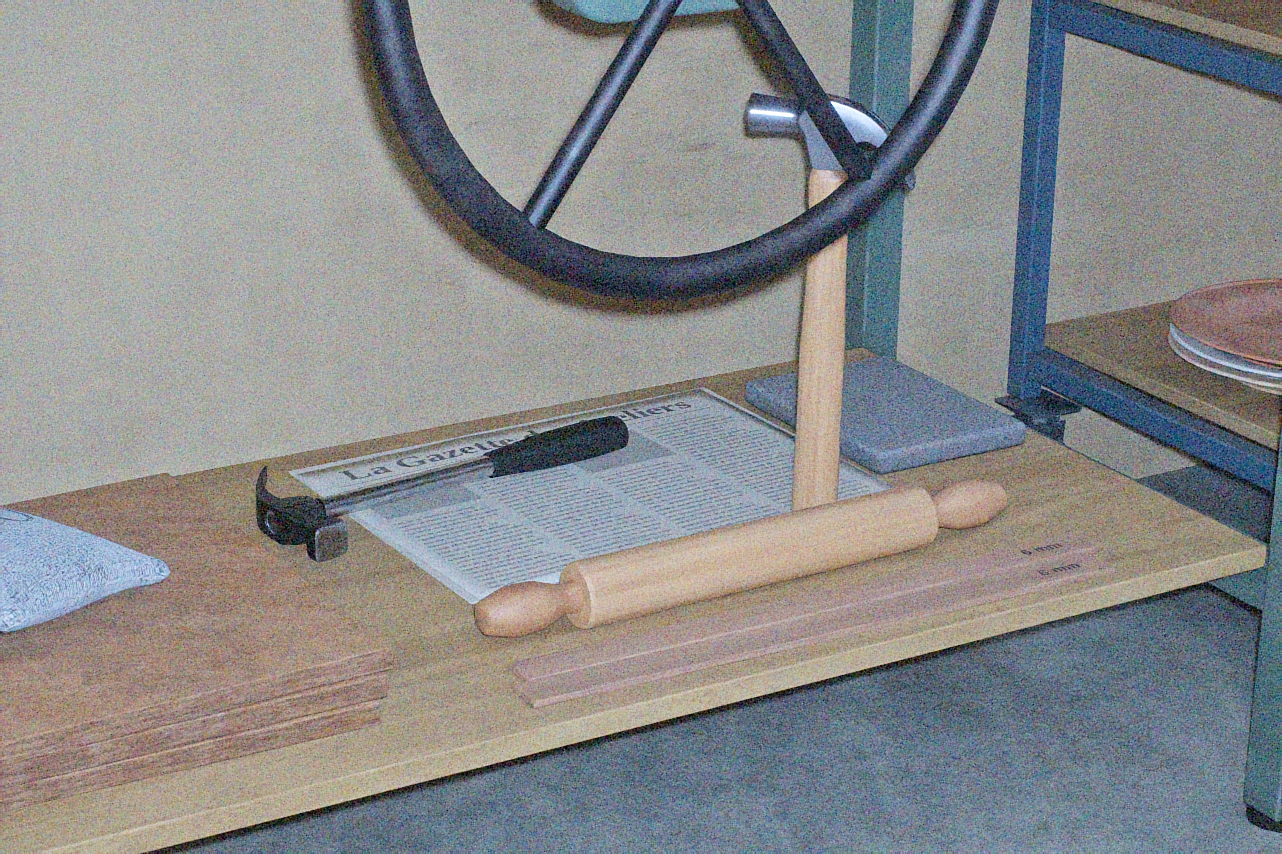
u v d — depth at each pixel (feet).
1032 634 8.098
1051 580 6.547
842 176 6.596
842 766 7.296
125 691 5.601
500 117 7.582
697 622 6.292
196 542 6.334
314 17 7.200
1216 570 6.750
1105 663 7.918
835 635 6.261
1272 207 9.224
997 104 8.475
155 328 7.242
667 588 6.310
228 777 5.594
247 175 7.242
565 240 5.038
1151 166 8.884
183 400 7.349
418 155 4.824
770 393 7.622
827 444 6.837
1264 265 9.289
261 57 7.158
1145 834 6.970
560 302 7.872
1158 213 8.964
